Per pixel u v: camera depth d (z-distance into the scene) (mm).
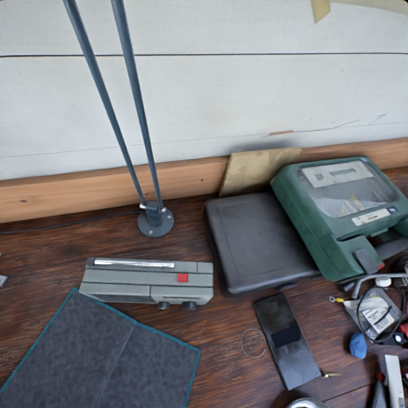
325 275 387
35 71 254
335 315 432
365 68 354
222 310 416
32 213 453
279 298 429
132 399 334
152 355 365
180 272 333
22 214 448
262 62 306
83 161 388
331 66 337
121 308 400
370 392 373
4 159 347
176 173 449
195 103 339
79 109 304
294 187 416
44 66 251
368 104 428
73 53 247
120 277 318
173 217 506
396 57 349
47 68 254
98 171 410
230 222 445
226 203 466
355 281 454
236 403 348
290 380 363
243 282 385
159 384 347
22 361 345
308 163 454
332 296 450
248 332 401
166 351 370
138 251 458
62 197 431
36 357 349
